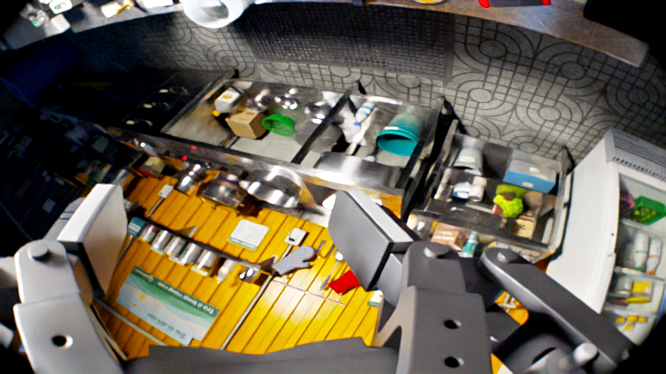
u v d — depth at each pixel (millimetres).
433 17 1190
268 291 1888
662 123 993
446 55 1400
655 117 999
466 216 1474
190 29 1833
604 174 1202
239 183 1748
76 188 2659
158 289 1948
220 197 1836
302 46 1726
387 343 54
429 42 1367
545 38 1016
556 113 1420
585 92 1175
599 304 807
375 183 1430
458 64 1434
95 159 2429
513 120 1646
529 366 50
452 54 1381
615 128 1256
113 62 2620
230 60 2089
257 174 1658
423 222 1562
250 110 2308
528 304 56
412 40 1391
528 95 1409
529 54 1155
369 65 1697
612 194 1077
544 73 1216
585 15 271
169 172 2472
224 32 1786
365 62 1683
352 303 1772
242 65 2109
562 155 1595
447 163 2116
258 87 2056
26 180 2885
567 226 1476
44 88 2508
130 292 1954
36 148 3260
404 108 1742
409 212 2029
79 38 2284
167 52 2200
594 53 932
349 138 2300
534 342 52
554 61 1113
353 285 1764
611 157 1161
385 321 69
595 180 1296
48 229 2436
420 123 1756
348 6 1299
